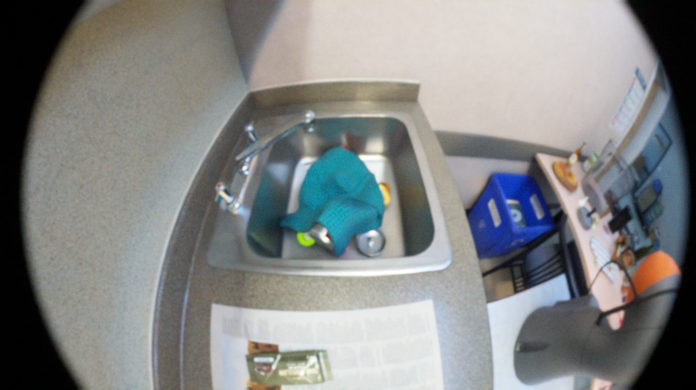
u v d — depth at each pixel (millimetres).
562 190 690
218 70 420
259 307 306
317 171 630
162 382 136
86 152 94
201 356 232
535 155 850
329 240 412
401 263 350
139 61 155
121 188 178
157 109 243
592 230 544
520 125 729
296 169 709
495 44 451
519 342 306
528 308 361
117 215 168
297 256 537
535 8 272
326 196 609
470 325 280
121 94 142
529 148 826
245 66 537
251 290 323
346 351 269
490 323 360
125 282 162
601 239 505
